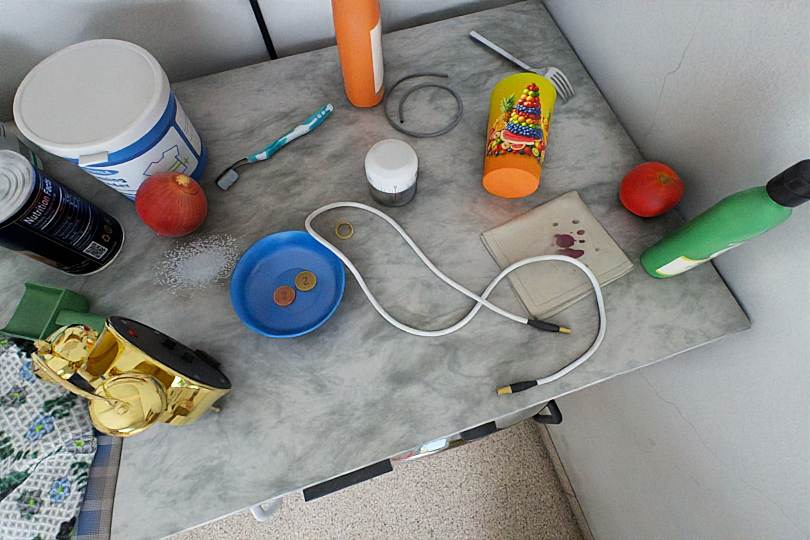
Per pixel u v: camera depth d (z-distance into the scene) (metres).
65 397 0.363
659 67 0.437
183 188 0.394
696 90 0.404
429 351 0.406
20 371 0.367
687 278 0.434
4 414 0.349
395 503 1.148
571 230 0.452
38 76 0.379
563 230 0.452
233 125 0.505
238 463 0.369
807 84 0.314
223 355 0.403
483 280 0.433
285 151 0.491
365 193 0.471
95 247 0.411
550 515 1.138
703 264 0.440
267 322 0.402
